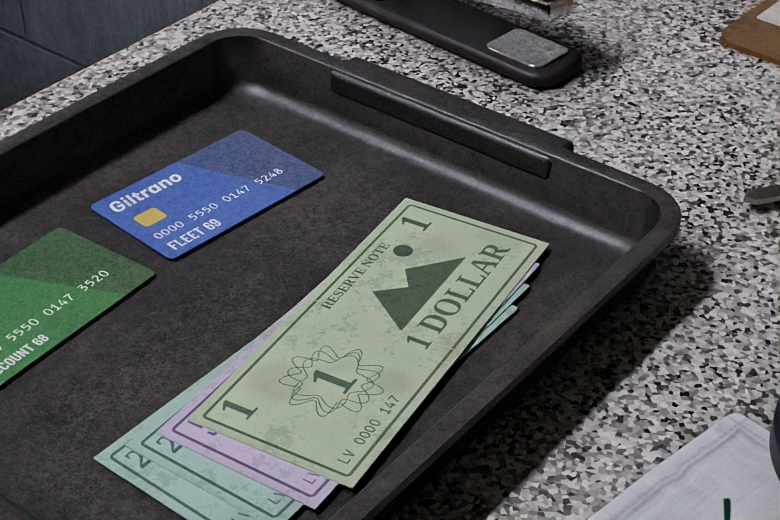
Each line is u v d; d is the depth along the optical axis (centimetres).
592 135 66.1
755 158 64.6
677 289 56.9
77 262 57.2
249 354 52.6
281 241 58.8
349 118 65.5
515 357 48.9
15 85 238.0
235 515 46.4
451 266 56.9
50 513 46.6
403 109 63.1
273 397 50.7
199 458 48.4
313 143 64.8
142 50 72.4
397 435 49.6
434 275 56.4
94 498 47.2
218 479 47.6
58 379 51.9
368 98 64.2
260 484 47.4
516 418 50.8
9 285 56.0
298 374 51.7
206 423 49.6
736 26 74.2
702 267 58.0
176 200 60.8
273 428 49.4
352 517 42.9
